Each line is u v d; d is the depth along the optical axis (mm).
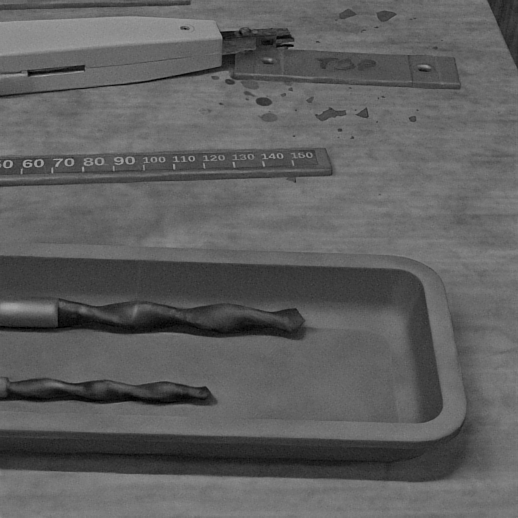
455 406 356
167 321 400
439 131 516
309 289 410
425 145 507
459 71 557
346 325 410
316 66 548
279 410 378
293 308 404
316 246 449
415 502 355
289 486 358
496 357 406
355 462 366
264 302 411
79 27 530
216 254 407
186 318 397
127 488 354
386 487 359
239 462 364
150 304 399
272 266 406
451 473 365
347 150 501
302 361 396
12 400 376
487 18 600
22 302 396
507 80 552
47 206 461
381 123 518
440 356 372
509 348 410
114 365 390
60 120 509
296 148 494
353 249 449
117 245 444
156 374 388
